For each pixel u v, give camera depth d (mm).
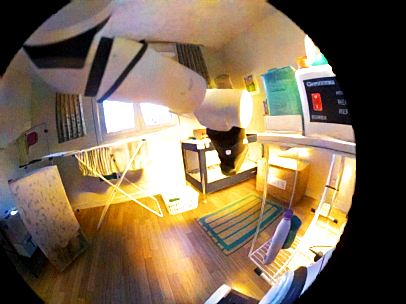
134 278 677
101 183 1830
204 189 1511
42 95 1284
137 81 100
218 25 1122
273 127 257
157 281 650
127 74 89
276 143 233
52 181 769
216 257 778
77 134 1503
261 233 852
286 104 1130
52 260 553
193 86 139
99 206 1852
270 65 1102
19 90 850
